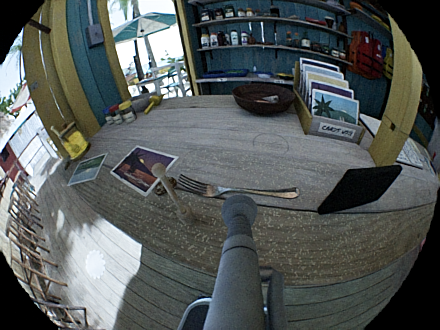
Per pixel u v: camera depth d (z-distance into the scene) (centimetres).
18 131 154.6
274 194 19.1
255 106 32.3
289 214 16.7
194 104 49.1
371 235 9.2
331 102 24.1
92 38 30.7
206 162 26.4
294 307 44.2
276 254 13.2
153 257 87.5
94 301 44.9
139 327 37.8
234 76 122.8
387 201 11.0
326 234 13.0
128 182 25.0
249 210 10.5
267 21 86.4
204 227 17.4
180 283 72.2
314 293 46.8
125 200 22.0
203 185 22.0
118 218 19.3
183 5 78.6
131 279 71.5
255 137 30.0
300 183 19.9
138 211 20.2
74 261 71.5
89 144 40.0
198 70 140.8
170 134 35.8
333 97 23.5
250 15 79.7
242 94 43.0
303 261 11.5
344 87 24.7
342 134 24.1
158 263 83.8
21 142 194.6
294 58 109.7
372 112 95.7
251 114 38.0
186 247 15.6
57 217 111.7
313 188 18.6
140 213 19.9
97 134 47.9
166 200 21.3
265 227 16.1
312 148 25.0
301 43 94.1
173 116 44.0
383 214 10.0
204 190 21.4
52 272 45.8
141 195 22.5
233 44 108.0
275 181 21.1
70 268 63.2
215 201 20.2
